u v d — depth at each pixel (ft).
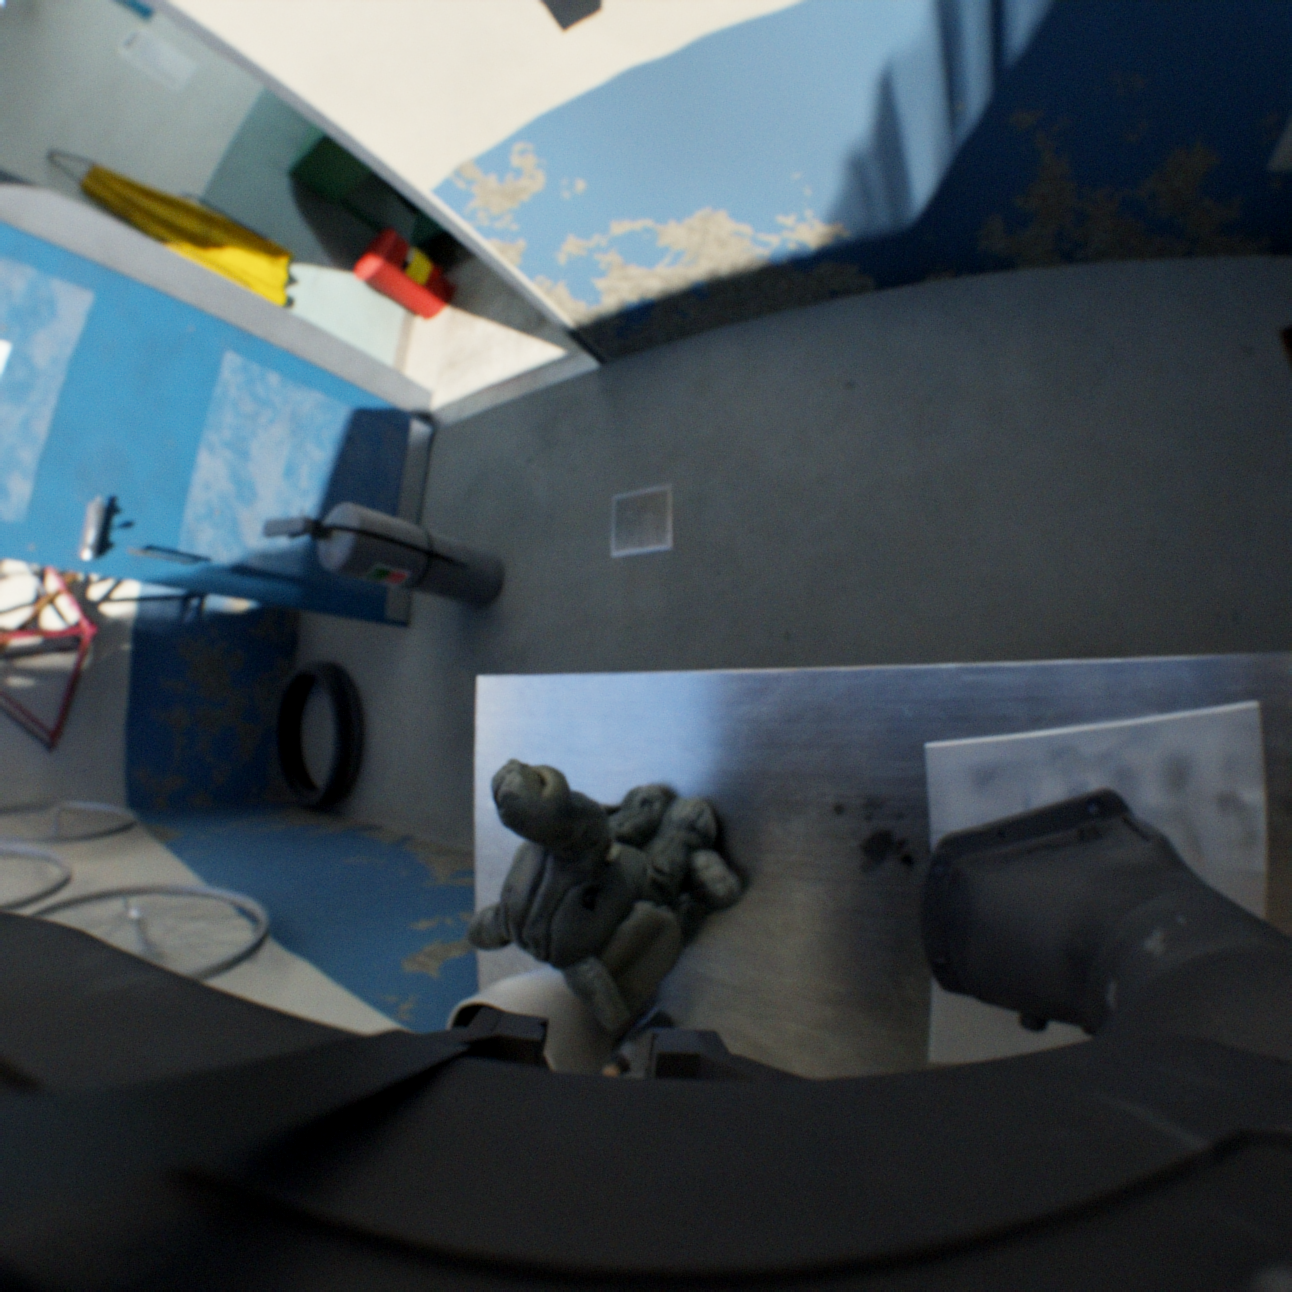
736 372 4.793
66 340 2.907
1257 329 2.447
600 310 4.702
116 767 5.568
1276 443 2.437
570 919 1.065
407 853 5.590
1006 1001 0.938
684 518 4.931
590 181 3.179
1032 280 3.446
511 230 3.636
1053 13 1.411
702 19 1.924
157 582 3.956
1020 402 3.523
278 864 4.636
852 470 4.197
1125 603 3.082
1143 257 2.901
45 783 4.686
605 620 5.251
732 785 1.609
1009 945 0.935
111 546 3.552
